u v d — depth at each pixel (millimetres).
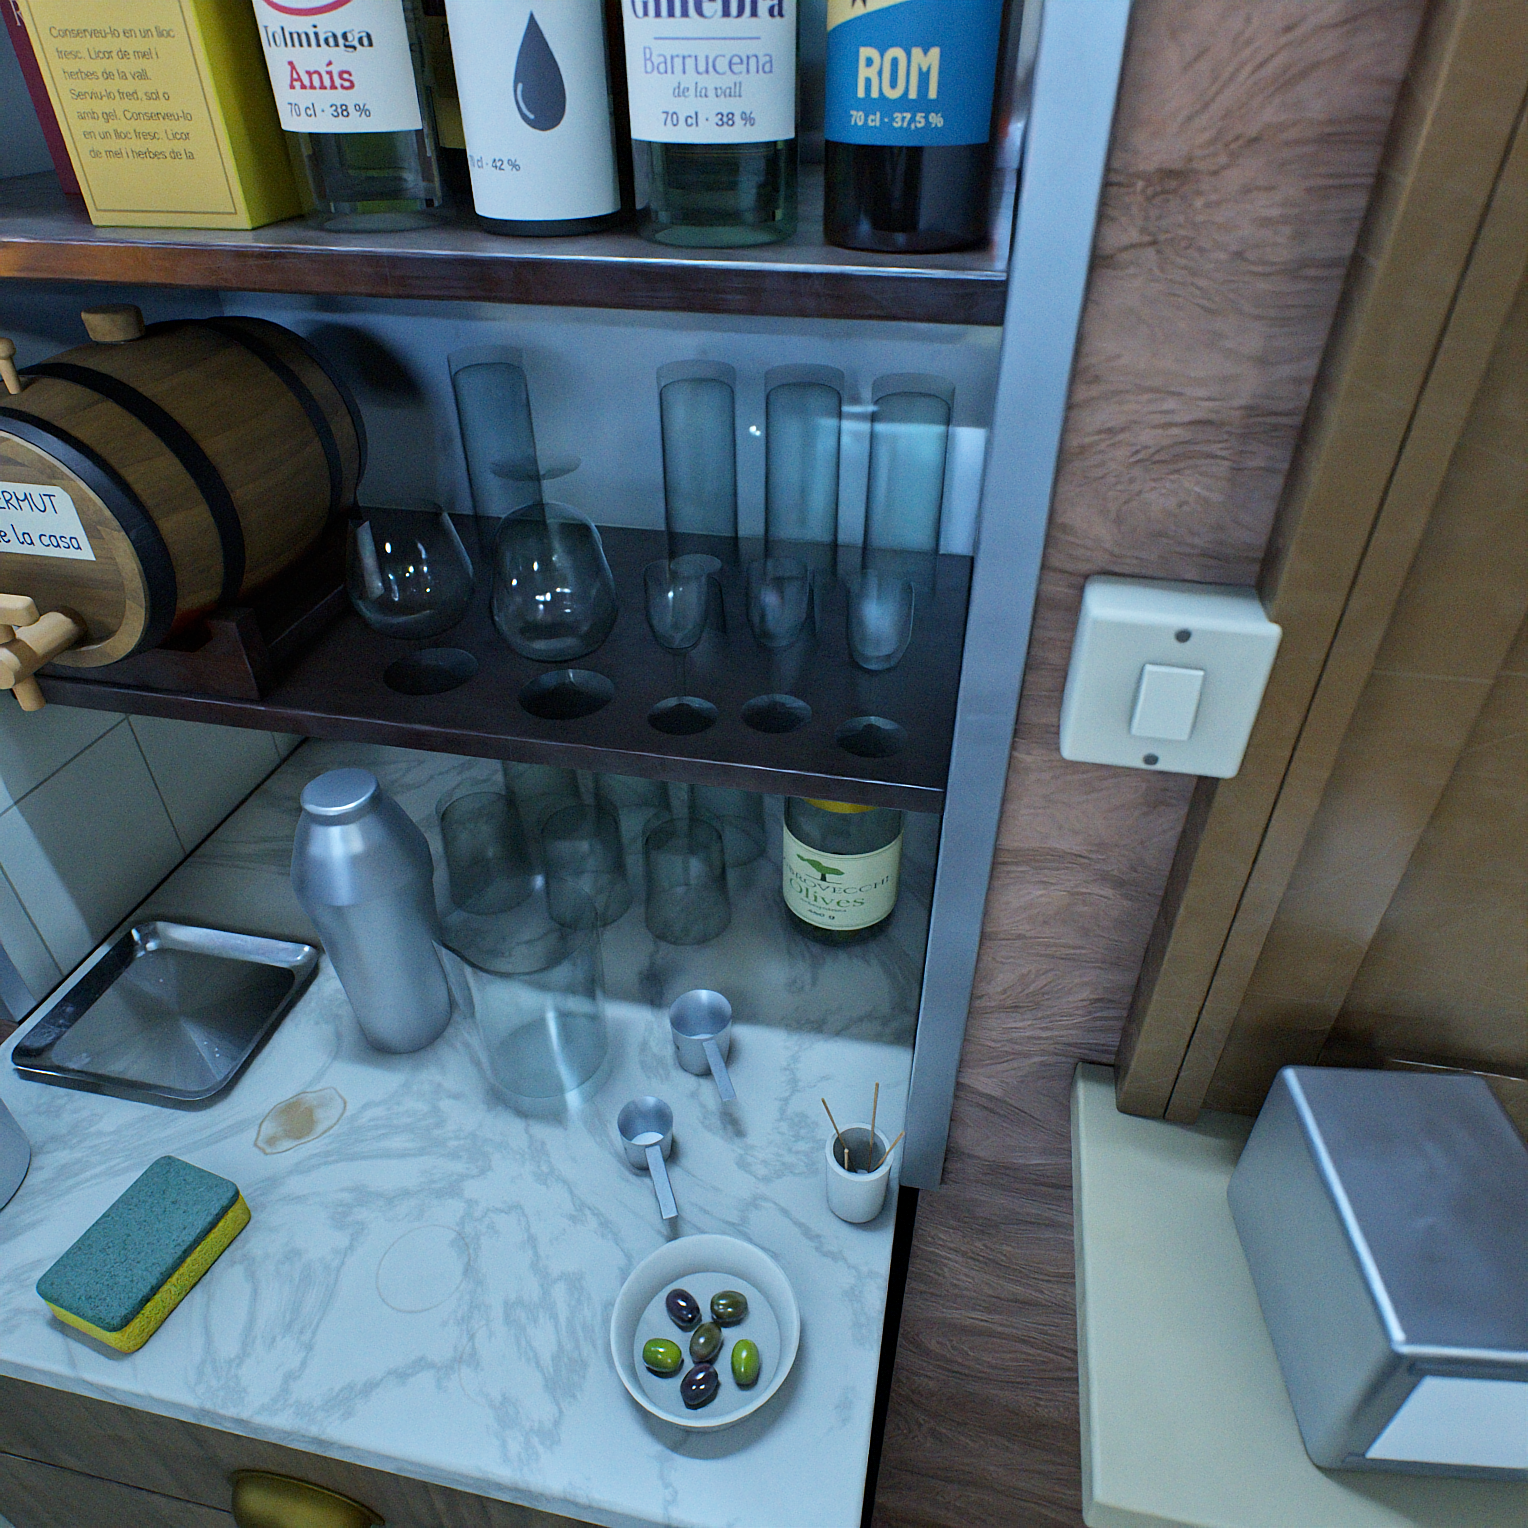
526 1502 553
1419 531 356
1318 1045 512
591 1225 657
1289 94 323
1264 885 452
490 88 470
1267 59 319
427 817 991
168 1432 618
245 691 706
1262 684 397
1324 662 391
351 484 806
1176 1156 534
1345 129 325
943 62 425
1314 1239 420
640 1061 760
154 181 515
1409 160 301
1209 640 390
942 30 419
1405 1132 430
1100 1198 515
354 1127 715
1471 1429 385
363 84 479
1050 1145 634
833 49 444
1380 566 365
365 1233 653
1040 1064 595
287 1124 717
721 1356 589
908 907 890
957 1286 745
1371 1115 436
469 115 485
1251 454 385
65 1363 591
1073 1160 555
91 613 651
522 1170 688
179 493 627
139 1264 604
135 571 609
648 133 461
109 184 519
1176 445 388
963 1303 756
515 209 497
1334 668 390
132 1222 625
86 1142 706
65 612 647
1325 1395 407
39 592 650
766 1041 774
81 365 630
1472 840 439
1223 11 315
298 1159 695
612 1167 690
